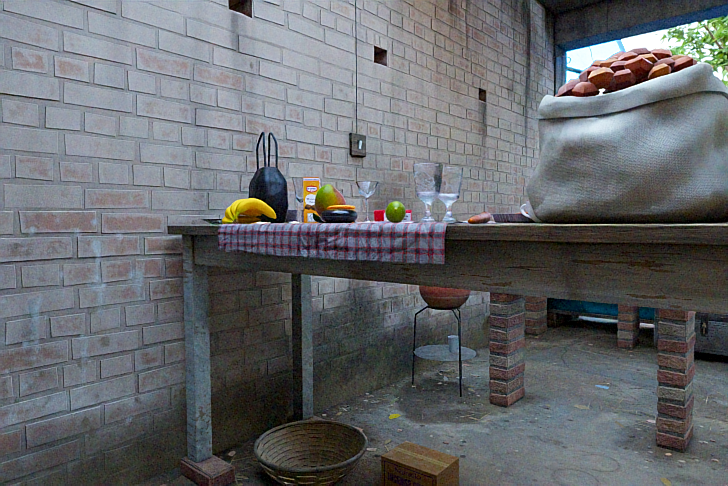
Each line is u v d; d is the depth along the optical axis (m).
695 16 4.294
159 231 1.966
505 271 1.073
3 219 1.581
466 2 3.670
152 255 1.950
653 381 3.090
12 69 1.592
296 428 2.157
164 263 1.987
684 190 0.882
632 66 0.968
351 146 2.758
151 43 1.924
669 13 4.310
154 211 1.951
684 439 2.144
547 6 4.771
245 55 2.246
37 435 1.667
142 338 1.928
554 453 2.158
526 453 2.160
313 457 2.098
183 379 2.056
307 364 2.372
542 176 1.080
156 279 1.964
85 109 1.756
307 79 2.529
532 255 1.032
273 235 1.499
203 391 1.961
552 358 3.624
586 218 1.002
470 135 3.768
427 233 1.133
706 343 3.486
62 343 1.718
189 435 1.974
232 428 2.239
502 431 2.387
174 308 2.022
